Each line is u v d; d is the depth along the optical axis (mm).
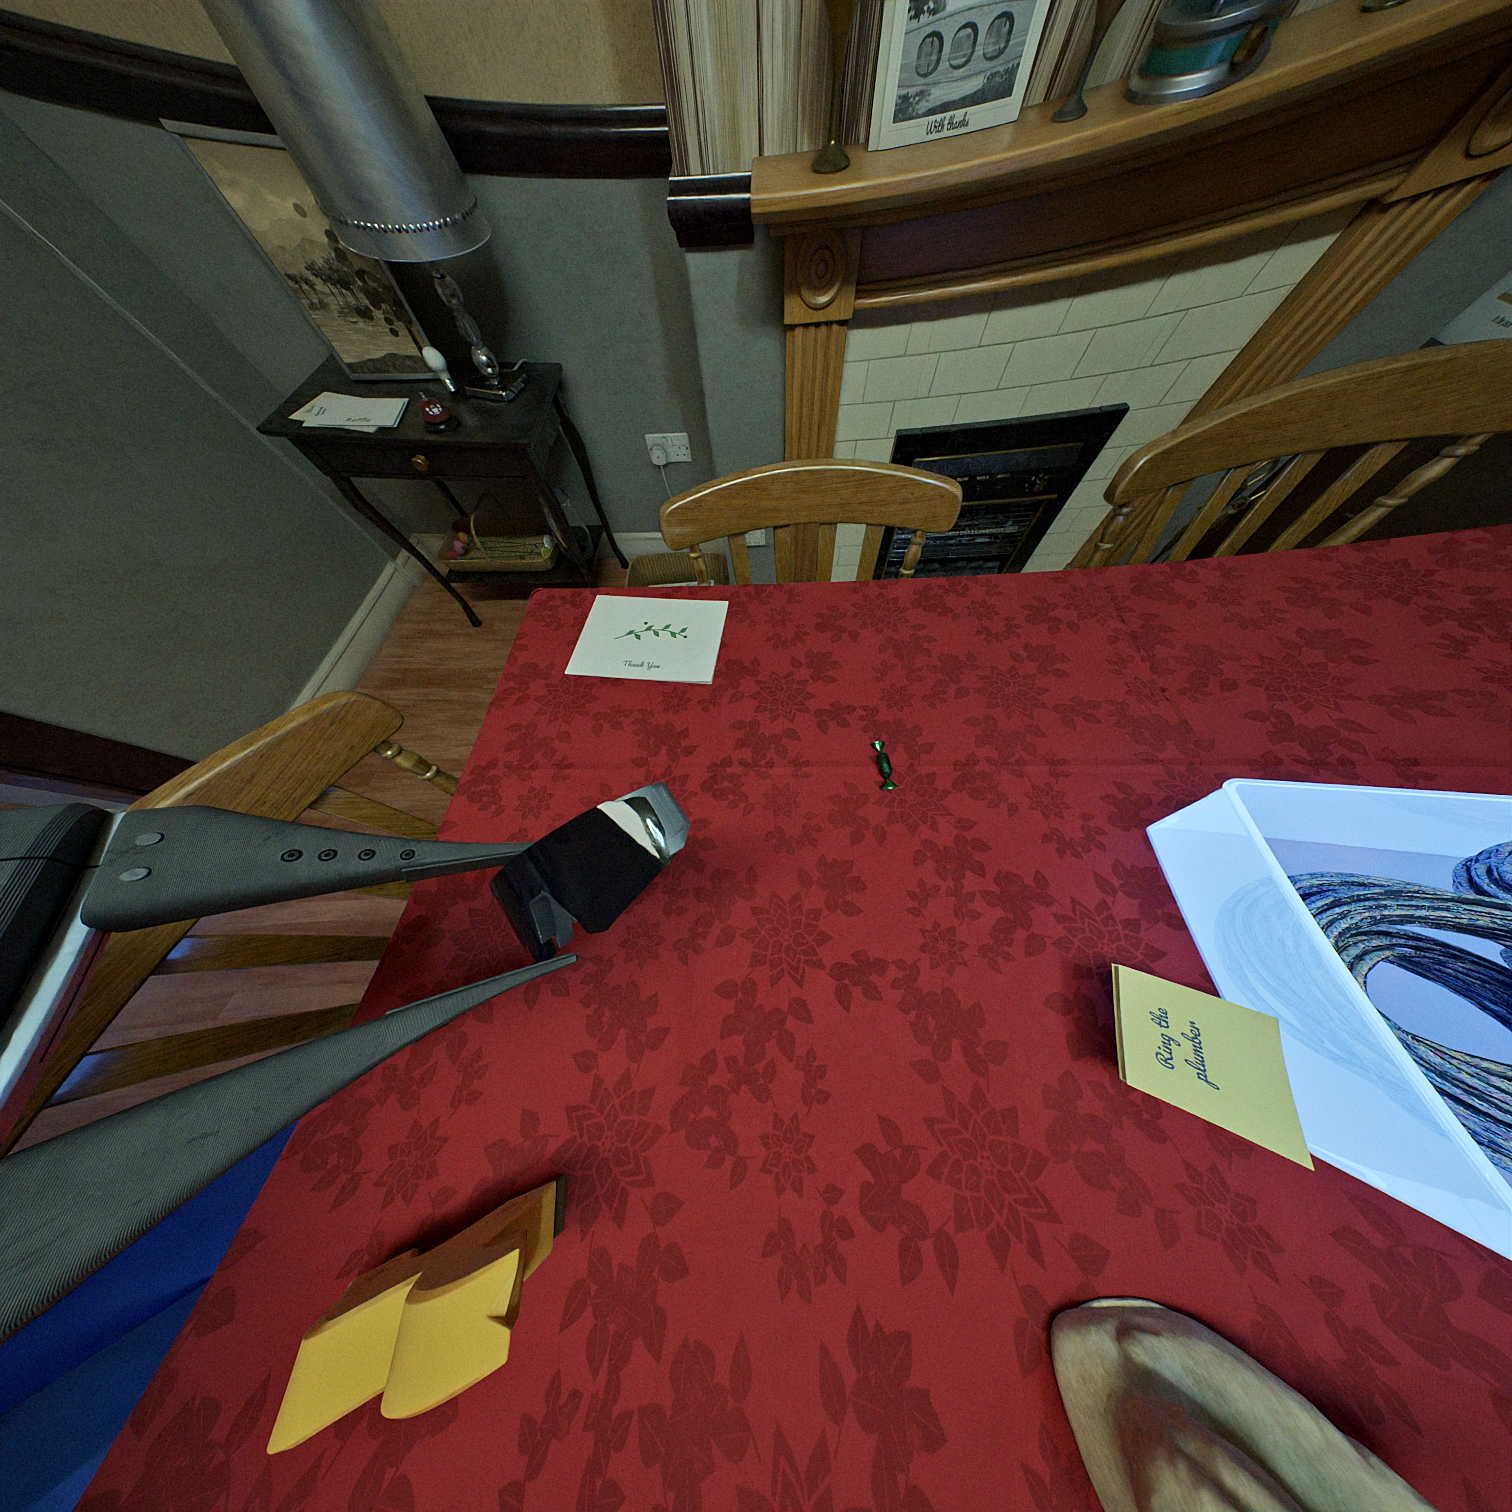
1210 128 703
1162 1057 323
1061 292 901
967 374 995
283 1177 371
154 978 1151
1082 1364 293
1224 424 647
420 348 1190
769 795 498
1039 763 501
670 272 1145
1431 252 937
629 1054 386
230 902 169
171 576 1196
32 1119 392
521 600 1757
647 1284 328
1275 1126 305
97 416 1137
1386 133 799
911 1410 303
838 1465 297
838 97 691
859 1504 293
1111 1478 278
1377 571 607
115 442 1152
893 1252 328
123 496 1148
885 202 716
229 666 1277
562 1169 356
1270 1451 274
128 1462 327
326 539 1524
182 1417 330
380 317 1151
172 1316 845
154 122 1085
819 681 575
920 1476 296
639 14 917
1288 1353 315
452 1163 363
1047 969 402
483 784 524
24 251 1108
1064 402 1048
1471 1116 296
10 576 1019
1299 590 602
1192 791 478
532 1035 397
